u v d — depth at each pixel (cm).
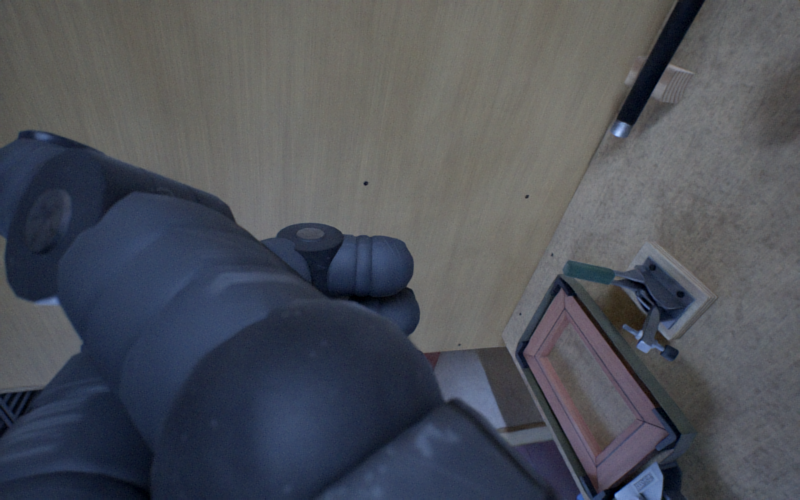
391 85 51.1
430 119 55.4
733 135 45.5
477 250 74.1
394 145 56.6
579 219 69.1
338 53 47.3
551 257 76.3
